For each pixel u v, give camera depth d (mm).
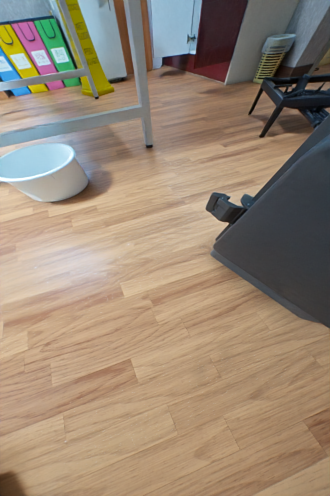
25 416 325
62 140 1042
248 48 1239
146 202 653
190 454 282
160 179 732
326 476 259
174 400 322
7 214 675
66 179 620
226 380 333
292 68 1272
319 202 118
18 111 1454
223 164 761
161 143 921
